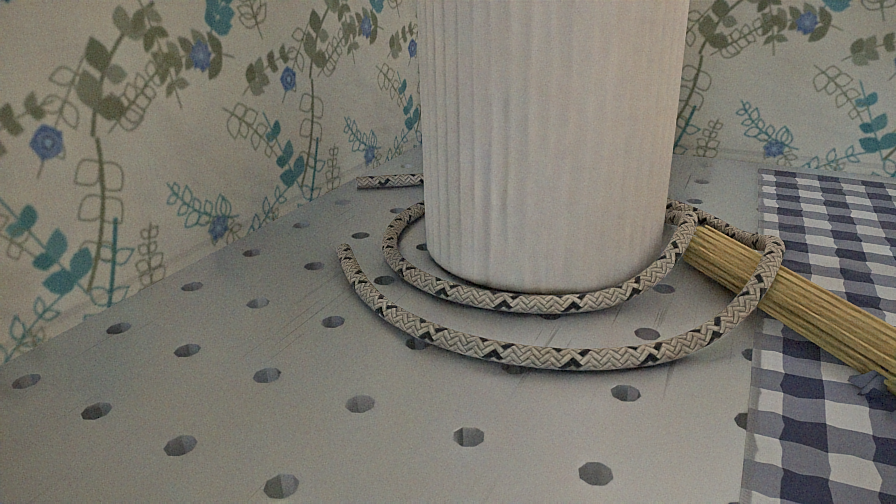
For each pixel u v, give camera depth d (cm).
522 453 23.9
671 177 54.0
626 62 30.4
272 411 26.5
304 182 49.3
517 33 29.9
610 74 30.3
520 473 23.0
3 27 27.6
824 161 55.0
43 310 31.5
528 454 23.9
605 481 23.5
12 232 29.5
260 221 45.4
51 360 30.3
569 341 31.0
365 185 52.5
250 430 25.4
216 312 34.4
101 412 27.5
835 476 22.1
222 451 24.3
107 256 34.5
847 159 54.1
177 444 25.2
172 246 38.5
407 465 23.5
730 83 56.0
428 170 37.5
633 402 26.5
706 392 27.0
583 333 31.6
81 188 32.4
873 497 21.1
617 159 32.4
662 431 24.8
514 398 27.0
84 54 31.3
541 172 32.3
